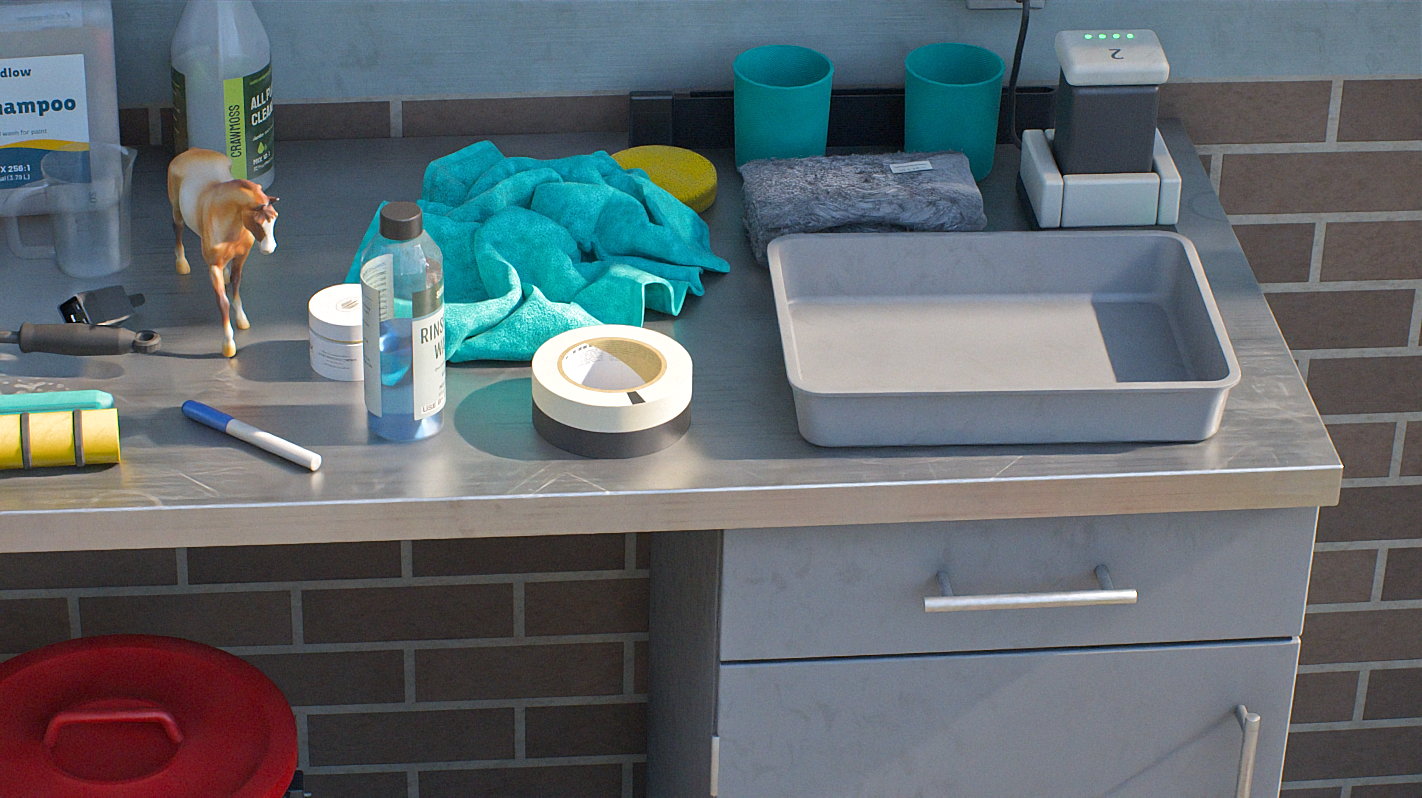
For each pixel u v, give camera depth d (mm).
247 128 3070
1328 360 3437
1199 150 3304
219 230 2839
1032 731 2926
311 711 3535
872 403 2751
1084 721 2926
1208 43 3250
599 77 3208
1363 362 3442
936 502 2752
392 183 3137
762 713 2890
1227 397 2856
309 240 3046
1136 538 2836
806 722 2899
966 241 2953
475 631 3504
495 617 3498
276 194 3116
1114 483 2759
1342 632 3609
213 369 2861
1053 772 2950
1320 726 3669
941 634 2866
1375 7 3249
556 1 3171
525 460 2755
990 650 2887
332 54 3173
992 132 3143
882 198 3003
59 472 2724
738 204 3117
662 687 3383
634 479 2735
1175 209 3041
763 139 3115
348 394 2832
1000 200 3134
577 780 3611
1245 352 2918
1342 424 3477
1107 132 3012
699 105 3183
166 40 3151
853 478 2742
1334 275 3388
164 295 2961
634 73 3209
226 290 2970
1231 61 3260
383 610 3481
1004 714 2914
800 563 2817
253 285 2978
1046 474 2753
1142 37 3017
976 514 2761
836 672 2875
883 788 2941
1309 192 3338
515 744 3580
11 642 3459
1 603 3434
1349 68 3275
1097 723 2928
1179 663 2905
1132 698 2919
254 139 3081
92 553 3415
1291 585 2875
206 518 2696
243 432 2760
